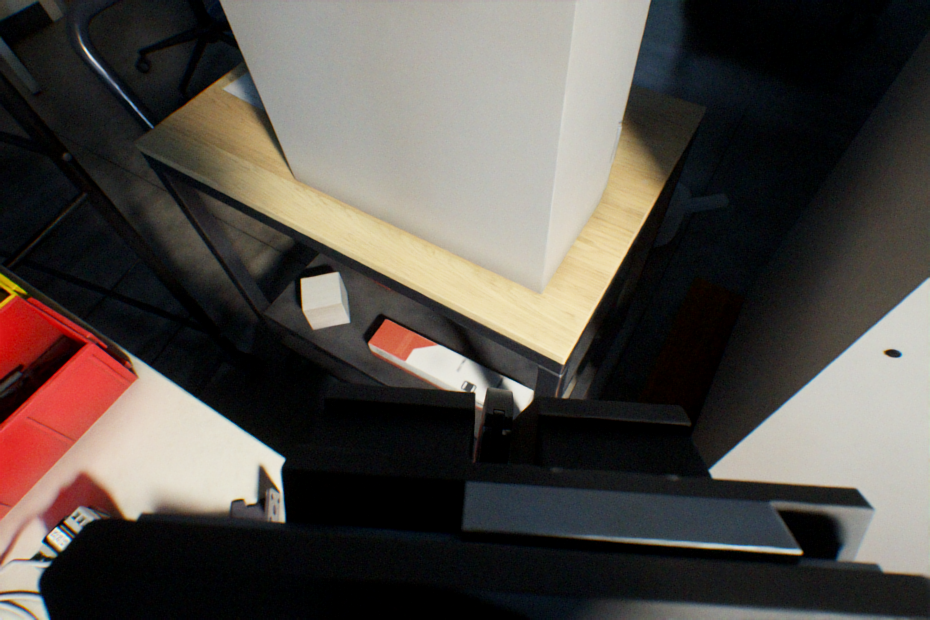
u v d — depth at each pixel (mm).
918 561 732
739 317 1313
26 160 2030
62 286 1703
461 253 714
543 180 529
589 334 1221
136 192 1923
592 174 652
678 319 1445
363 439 84
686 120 863
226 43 2214
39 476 491
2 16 2385
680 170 958
